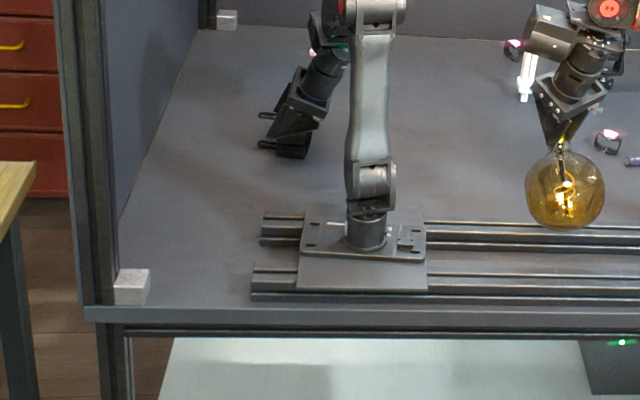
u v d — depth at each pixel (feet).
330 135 5.400
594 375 6.190
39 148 7.805
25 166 4.803
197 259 4.293
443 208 4.909
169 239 4.392
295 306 4.105
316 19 4.932
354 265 4.191
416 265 4.249
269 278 4.065
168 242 4.372
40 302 7.238
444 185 5.101
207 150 5.094
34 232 7.953
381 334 4.267
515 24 6.828
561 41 4.006
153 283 4.114
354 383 6.030
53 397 6.460
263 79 5.882
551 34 3.992
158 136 5.151
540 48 4.014
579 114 4.375
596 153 5.623
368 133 4.096
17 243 4.931
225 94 5.654
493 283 4.237
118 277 3.963
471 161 5.355
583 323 4.354
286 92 5.175
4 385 6.492
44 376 6.608
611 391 6.220
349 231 4.222
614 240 4.702
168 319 4.024
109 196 3.738
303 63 6.146
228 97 5.627
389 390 6.017
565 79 4.174
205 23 6.392
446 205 4.936
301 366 6.098
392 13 3.984
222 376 5.935
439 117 5.754
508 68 6.490
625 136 5.856
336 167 5.115
